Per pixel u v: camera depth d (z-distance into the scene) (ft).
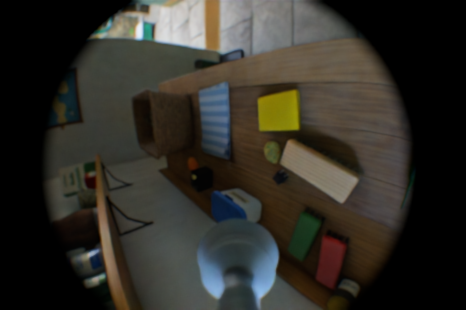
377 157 0.936
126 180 3.673
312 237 1.294
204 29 6.247
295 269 1.580
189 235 2.137
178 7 7.370
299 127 1.263
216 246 0.241
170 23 8.329
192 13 6.617
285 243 1.707
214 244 0.260
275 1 3.775
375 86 0.850
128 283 1.089
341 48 0.934
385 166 0.907
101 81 3.890
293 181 1.476
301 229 1.362
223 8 5.207
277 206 1.686
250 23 4.585
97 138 4.212
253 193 1.926
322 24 3.154
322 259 1.253
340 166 1.017
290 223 1.603
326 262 1.228
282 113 1.324
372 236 1.031
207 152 2.429
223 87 1.878
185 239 2.070
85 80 3.628
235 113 1.858
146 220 2.397
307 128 1.267
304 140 1.309
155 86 4.837
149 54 4.448
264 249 0.257
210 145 2.296
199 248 0.286
